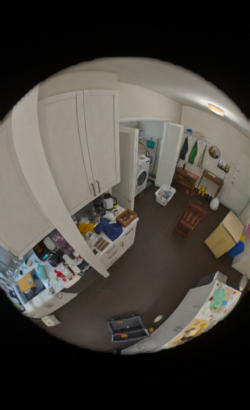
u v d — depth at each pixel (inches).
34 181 12.67
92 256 38.46
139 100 47.63
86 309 52.69
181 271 72.93
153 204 120.03
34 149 10.29
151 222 105.13
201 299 34.88
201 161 110.31
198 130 93.57
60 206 18.84
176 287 64.41
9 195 18.45
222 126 66.33
